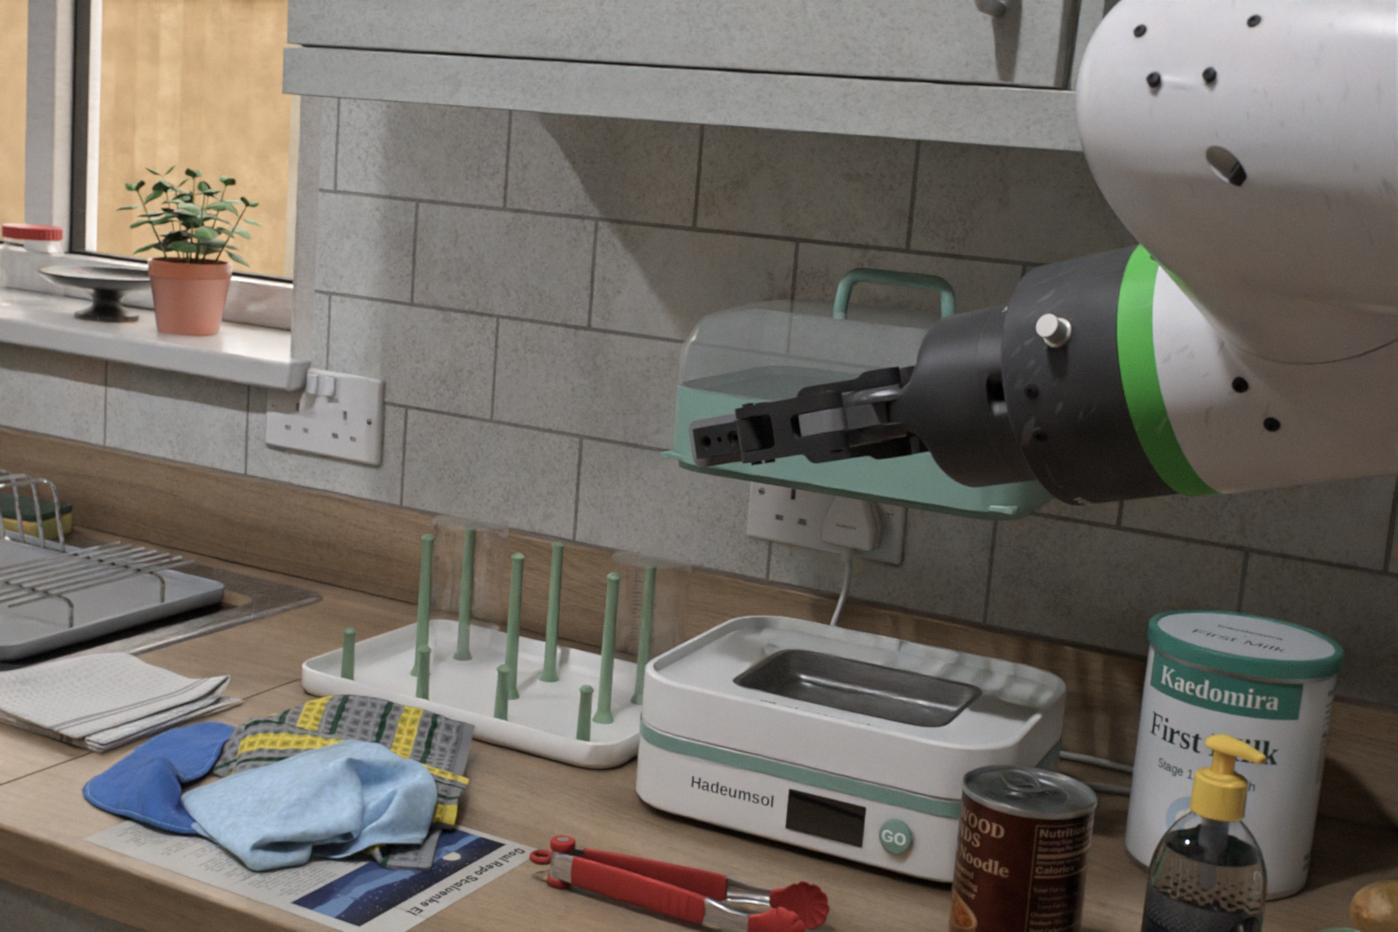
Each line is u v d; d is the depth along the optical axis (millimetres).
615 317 1559
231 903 1013
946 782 1097
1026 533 1403
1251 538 1321
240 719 1322
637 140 1528
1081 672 1379
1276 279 508
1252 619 1216
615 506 1581
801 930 991
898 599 1461
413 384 1671
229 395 1781
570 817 1183
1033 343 666
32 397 1914
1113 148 522
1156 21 514
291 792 1105
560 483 1605
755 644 1316
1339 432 598
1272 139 479
